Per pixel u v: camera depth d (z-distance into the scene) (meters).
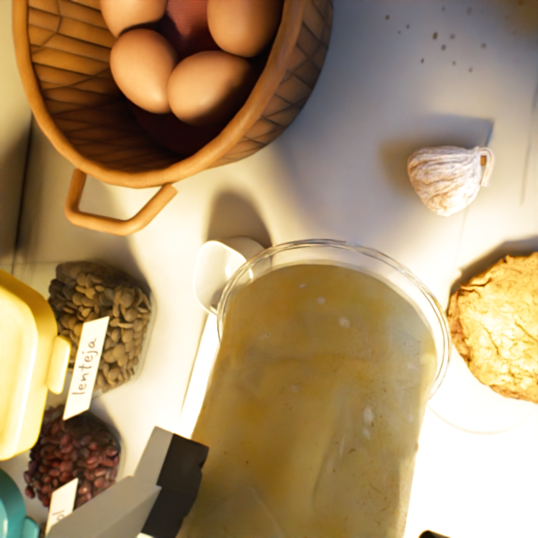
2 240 0.447
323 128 0.312
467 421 0.288
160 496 0.116
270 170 0.332
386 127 0.293
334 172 0.311
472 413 0.286
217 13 0.286
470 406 0.286
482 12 0.264
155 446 0.123
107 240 0.407
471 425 0.287
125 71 0.321
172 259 0.377
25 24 0.326
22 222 0.454
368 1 0.291
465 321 0.272
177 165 0.275
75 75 0.351
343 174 0.308
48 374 0.299
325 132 0.311
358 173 0.304
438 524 0.301
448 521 0.298
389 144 0.293
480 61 0.267
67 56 0.349
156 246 0.383
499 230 0.270
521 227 0.265
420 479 0.304
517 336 0.261
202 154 0.265
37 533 0.320
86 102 0.351
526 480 0.276
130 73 0.320
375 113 0.296
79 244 0.422
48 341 0.291
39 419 0.308
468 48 0.269
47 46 0.339
